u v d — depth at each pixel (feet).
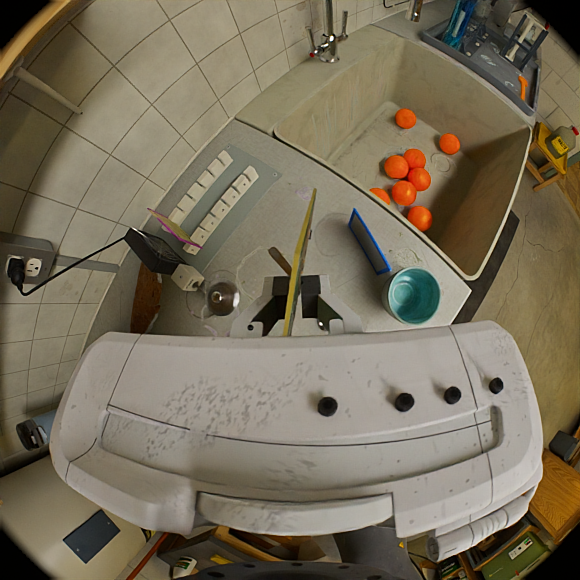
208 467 0.177
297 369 0.247
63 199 0.801
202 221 1.282
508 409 0.165
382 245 1.259
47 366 1.222
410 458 0.167
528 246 3.517
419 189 2.047
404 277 1.198
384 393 0.216
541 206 3.412
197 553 1.521
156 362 0.259
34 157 0.506
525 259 3.534
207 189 1.399
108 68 0.511
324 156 2.236
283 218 1.346
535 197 3.449
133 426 0.203
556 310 3.287
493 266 3.684
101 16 0.256
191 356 0.265
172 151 1.258
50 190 0.695
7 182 0.436
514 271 3.593
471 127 1.686
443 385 0.209
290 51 1.196
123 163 1.012
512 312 3.578
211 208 1.396
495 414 0.173
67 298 1.190
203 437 0.201
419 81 1.659
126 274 1.509
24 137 0.397
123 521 1.234
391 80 1.882
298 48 1.209
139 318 1.431
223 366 0.254
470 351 0.232
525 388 0.174
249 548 1.705
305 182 1.334
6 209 0.497
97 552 0.672
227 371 0.250
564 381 3.065
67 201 0.832
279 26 0.919
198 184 1.419
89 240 1.135
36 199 0.643
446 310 1.189
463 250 1.513
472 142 1.849
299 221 1.332
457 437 0.170
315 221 1.318
